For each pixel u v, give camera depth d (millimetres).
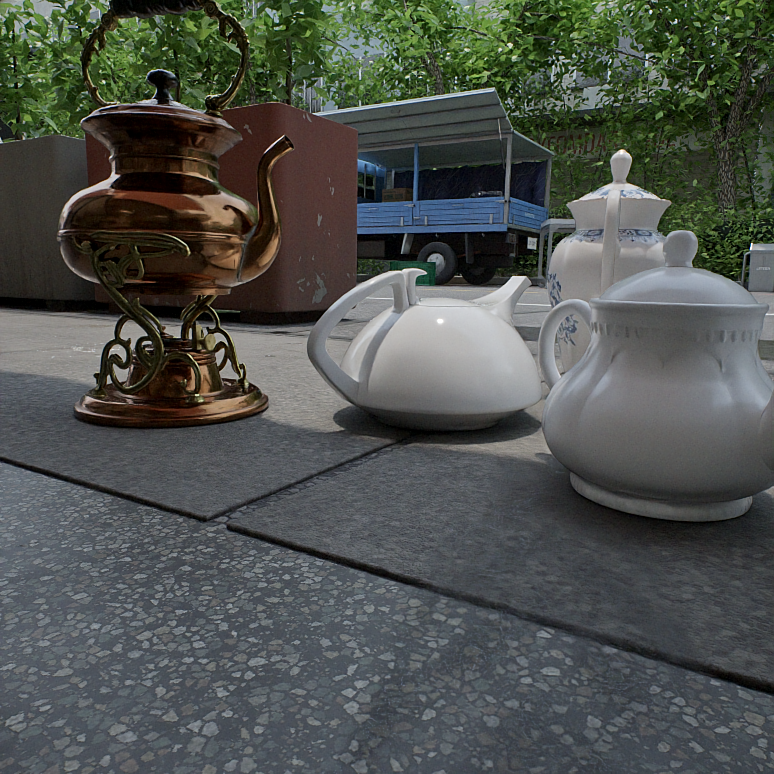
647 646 219
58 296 1918
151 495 357
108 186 494
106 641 216
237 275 532
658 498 329
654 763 166
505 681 199
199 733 174
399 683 197
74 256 499
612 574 272
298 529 314
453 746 171
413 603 245
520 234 8661
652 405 316
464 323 502
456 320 503
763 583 266
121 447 453
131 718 179
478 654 213
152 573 265
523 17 10774
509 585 261
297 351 1029
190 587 254
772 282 8072
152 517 325
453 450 461
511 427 535
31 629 222
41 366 821
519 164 9422
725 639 224
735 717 184
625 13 10050
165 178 508
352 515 333
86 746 168
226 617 232
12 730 174
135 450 446
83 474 391
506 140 8285
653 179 10302
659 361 326
